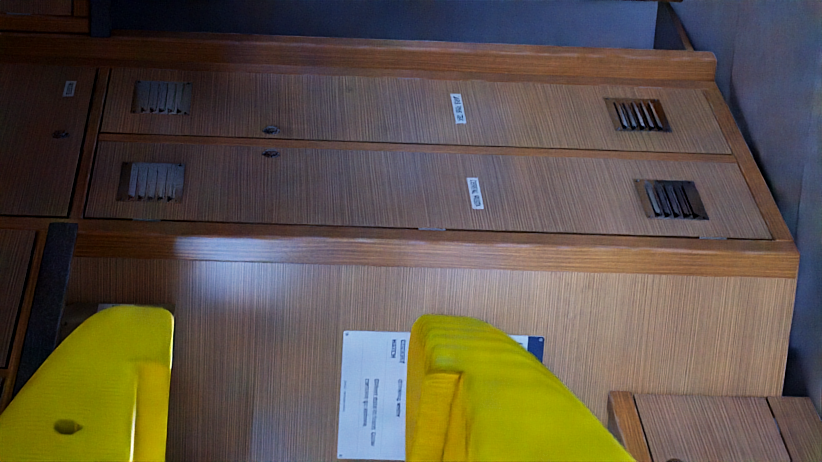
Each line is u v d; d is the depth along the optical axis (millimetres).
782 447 3331
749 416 3411
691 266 3387
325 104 3829
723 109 3916
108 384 140
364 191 3504
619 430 3346
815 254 3467
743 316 3425
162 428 146
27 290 3126
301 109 3802
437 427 148
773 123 3726
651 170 3647
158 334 145
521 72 4022
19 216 3353
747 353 3450
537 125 3797
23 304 3087
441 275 3373
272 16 4535
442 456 150
